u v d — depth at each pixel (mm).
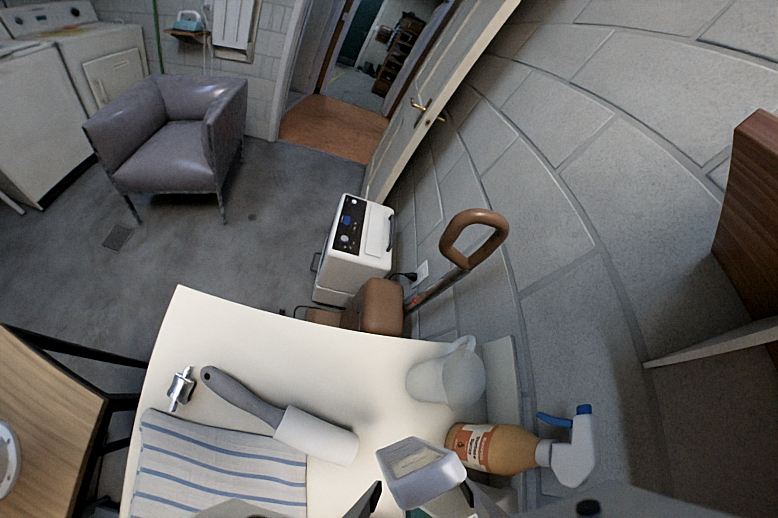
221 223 1133
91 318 463
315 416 248
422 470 86
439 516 154
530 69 468
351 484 209
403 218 1193
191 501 102
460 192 728
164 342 187
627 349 193
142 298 684
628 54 191
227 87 834
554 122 386
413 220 1054
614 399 184
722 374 76
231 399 184
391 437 274
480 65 777
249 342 257
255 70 1110
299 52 1933
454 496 198
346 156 2042
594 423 146
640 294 197
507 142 542
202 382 194
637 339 185
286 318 303
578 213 322
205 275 950
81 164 561
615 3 177
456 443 275
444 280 539
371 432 267
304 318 1140
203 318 235
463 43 614
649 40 145
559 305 323
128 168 546
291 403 243
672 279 157
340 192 1748
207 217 1095
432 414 321
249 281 1078
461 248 651
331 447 197
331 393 276
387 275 1189
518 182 482
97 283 538
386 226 968
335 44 2004
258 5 699
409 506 71
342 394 282
